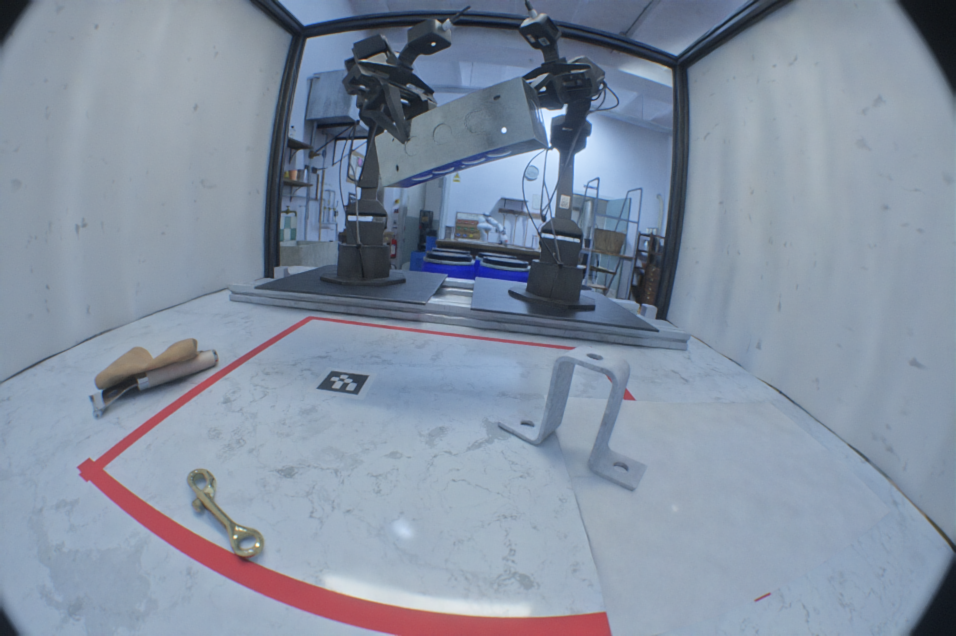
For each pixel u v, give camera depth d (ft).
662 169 19.474
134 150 1.160
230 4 1.306
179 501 0.497
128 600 0.216
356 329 1.813
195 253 2.046
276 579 0.417
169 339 1.303
